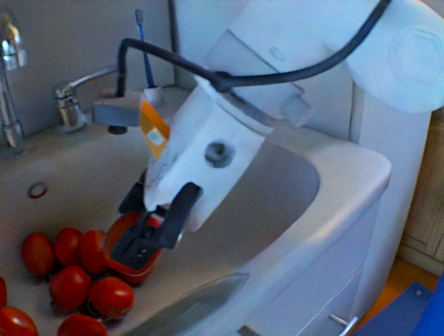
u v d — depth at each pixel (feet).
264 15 0.749
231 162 0.839
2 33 1.055
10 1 1.572
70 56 1.969
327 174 1.463
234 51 0.786
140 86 2.407
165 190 0.850
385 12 0.653
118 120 0.855
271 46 0.754
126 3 2.095
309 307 1.490
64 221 1.818
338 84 1.695
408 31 0.636
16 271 1.626
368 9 0.664
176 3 2.313
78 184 1.841
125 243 0.979
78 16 1.906
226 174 0.848
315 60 0.781
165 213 0.938
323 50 0.770
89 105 2.181
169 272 1.727
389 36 0.657
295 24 0.730
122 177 2.019
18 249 1.647
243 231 1.904
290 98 0.829
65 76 1.993
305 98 1.877
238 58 0.782
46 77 1.906
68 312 1.490
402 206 2.949
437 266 4.095
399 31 0.646
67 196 1.809
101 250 1.568
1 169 1.607
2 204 1.551
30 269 1.562
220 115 0.799
